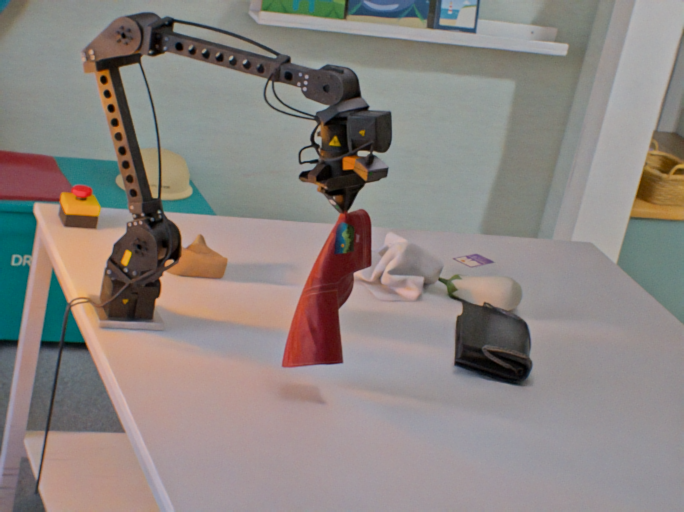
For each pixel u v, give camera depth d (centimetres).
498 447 322.2
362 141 310.8
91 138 529.5
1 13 506.3
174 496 283.6
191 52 326.5
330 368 340.0
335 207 318.6
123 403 311.5
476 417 332.2
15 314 495.4
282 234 402.1
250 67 321.9
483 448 320.7
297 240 400.4
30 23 510.0
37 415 468.2
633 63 550.6
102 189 505.6
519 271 409.1
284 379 331.6
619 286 412.5
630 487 317.4
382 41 546.7
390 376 341.9
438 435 322.1
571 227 568.6
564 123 578.4
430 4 546.9
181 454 297.0
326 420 319.1
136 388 316.5
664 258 593.1
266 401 321.6
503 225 586.3
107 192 504.1
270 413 317.4
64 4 511.0
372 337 357.7
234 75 535.9
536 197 586.1
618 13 548.6
